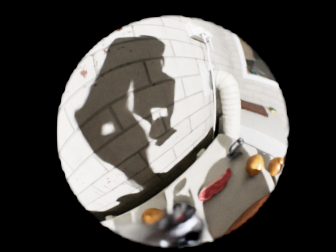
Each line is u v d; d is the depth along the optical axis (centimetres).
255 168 13.3
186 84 25.0
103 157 15.7
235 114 27.9
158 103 21.5
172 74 20.6
